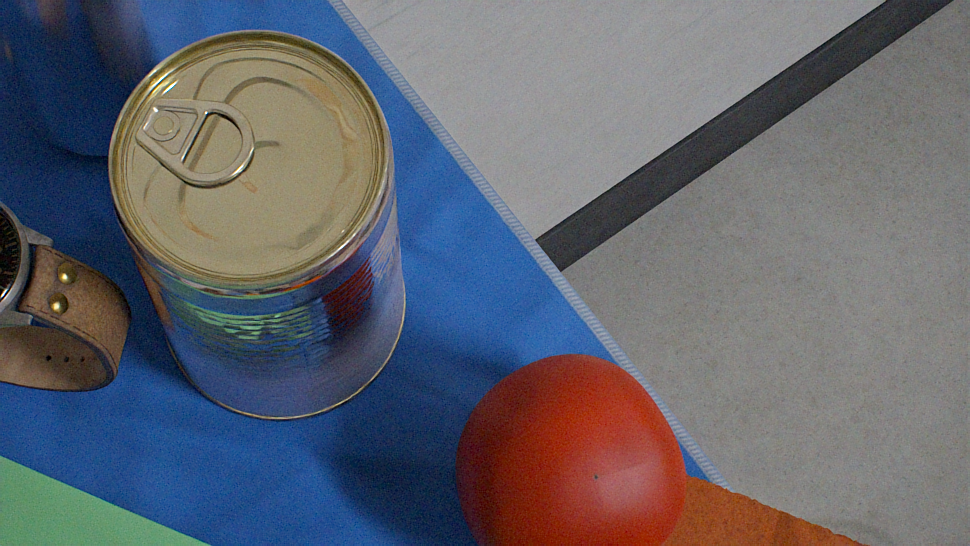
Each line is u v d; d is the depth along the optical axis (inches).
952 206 62.48
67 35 20.49
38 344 22.74
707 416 59.76
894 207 62.44
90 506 20.68
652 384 60.12
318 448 22.47
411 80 42.54
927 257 61.81
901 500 58.82
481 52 43.75
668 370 60.29
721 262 61.64
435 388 22.76
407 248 23.41
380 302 20.98
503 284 23.25
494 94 46.31
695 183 62.64
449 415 22.64
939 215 62.36
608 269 61.50
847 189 62.65
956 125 63.58
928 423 59.74
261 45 19.67
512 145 49.94
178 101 19.34
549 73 47.47
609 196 58.18
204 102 19.33
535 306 23.15
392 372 22.83
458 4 40.87
